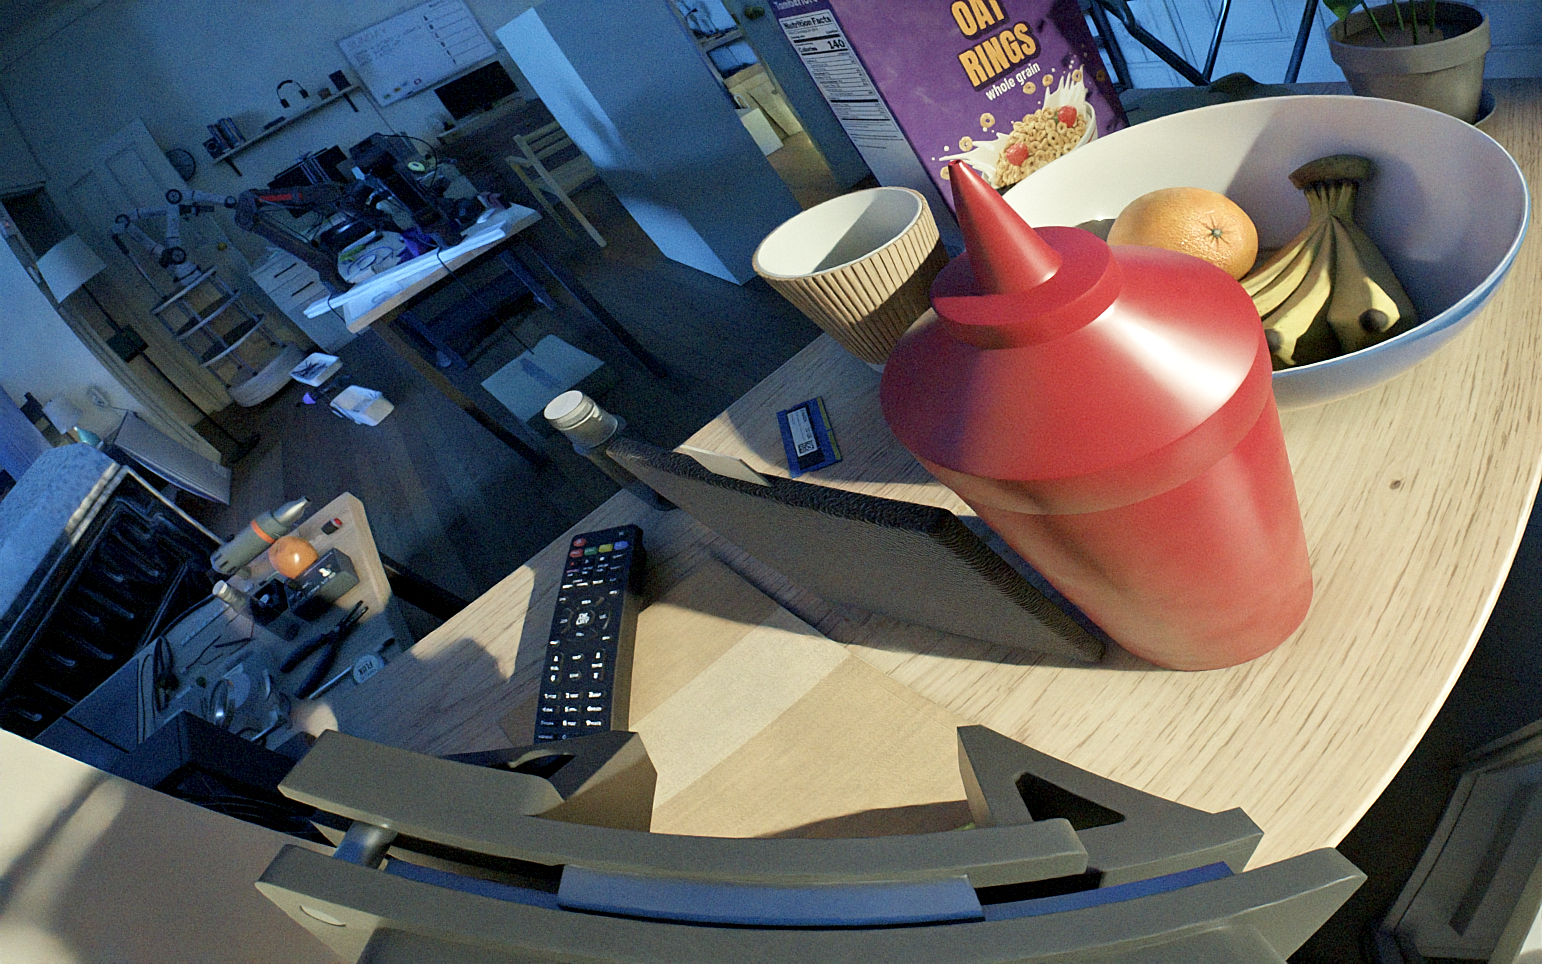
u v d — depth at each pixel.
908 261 0.375
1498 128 0.449
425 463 1.882
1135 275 0.138
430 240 1.717
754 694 0.219
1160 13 2.624
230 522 1.706
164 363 2.725
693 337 2.216
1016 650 0.223
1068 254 0.137
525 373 2.117
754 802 0.162
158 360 2.695
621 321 2.486
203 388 2.829
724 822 0.151
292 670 0.332
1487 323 0.300
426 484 1.762
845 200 0.446
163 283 2.703
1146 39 1.047
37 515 0.404
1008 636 0.209
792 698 0.215
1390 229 0.354
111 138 2.458
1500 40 1.952
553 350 2.222
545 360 2.168
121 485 0.641
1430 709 0.144
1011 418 0.120
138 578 0.526
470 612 0.290
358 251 2.129
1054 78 0.511
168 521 0.691
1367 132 0.373
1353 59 0.445
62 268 1.635
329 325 3.157
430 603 0.620
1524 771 0.365
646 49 2.178
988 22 0.465
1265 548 0.150
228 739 0.138
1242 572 0.148
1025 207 0.404
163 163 2.729
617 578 0.280
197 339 2.836
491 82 4.315
